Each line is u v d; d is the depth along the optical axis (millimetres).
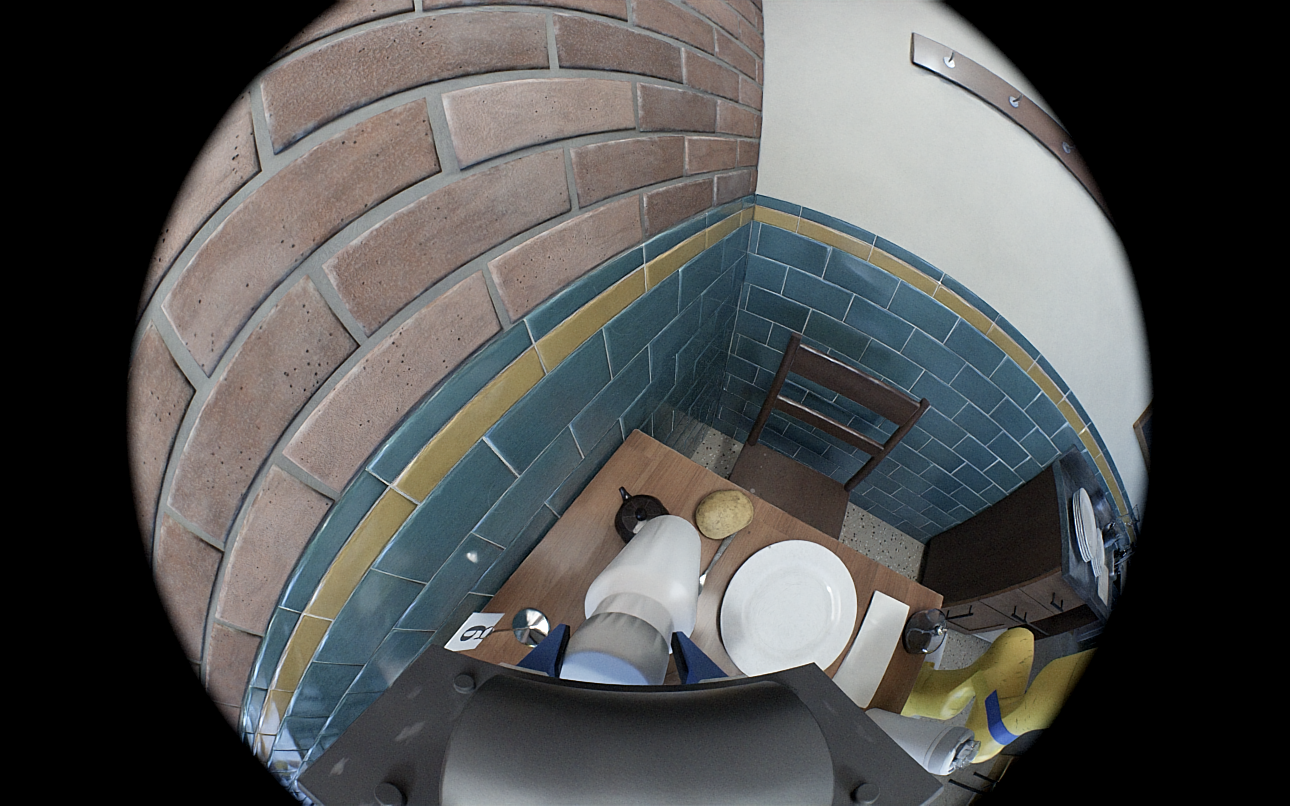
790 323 807
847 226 493
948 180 229
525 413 320
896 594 340
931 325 488
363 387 148
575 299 302
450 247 163
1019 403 343
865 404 571
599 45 116
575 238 257
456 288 184
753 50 231
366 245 108
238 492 59
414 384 188
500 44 71
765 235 654
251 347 60
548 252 241
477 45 61
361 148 65
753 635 348
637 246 346
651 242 359
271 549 85
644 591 148
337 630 145
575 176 213
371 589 192
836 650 299
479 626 243
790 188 513
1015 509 398
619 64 145
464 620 368
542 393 330
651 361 536
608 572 164
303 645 96
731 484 515
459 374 224
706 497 463
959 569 581
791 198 532
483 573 370
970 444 551
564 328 310
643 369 524
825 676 53
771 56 251
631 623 114
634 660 92
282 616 81
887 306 557
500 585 426
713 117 295
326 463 133
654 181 296
